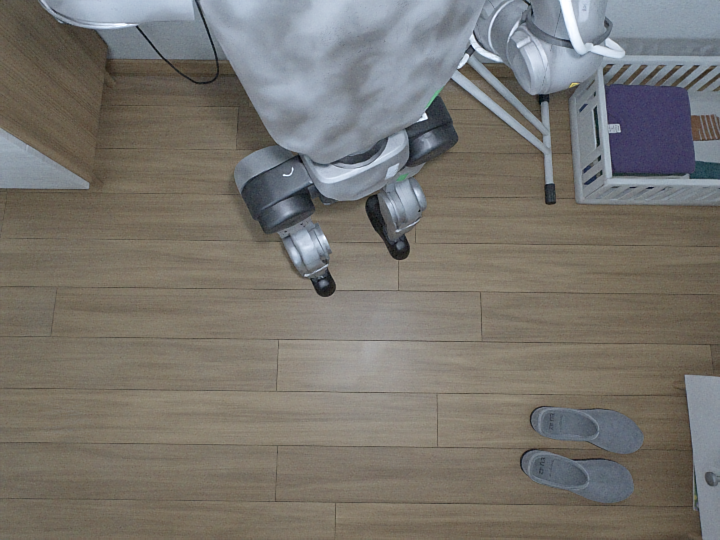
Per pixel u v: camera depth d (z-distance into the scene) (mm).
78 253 1328
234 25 254
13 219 1346
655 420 1249
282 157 639
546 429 1229
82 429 1242
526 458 1198
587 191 1281
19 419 1246
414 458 1230
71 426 1243
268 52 276
